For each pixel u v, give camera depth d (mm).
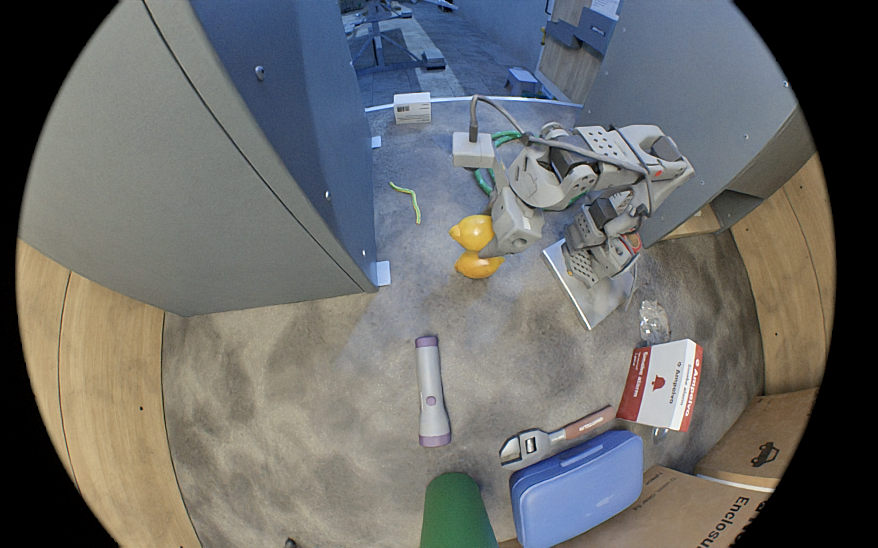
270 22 74
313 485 259
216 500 220
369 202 388
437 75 2117
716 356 269
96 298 167
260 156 106
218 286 252
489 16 2453
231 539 180
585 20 500
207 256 182
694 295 328
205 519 189
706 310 312
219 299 296
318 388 319
